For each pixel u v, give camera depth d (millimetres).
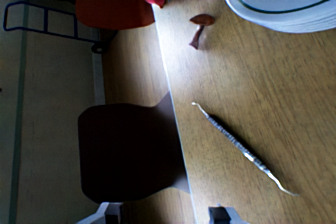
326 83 207
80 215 2001
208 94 333
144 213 1669
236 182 282
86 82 2551
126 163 795
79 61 2613
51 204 1925
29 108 2140
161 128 870
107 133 829
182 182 748
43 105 2215
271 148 247
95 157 781
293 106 230
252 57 274
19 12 2478
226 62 308
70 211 1975
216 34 327
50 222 1872
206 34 344
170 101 834
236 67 293
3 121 1990
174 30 416
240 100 285
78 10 988
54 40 2558
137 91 1888
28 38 2411
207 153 327
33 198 1879
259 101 263
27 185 1893
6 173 1854
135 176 781
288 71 237
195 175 345
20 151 1965
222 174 302
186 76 378
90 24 971
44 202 1906
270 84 253
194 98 358
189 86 370
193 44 348
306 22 186
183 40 391
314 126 213
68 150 2166
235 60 295
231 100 297
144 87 1790
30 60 2328
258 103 263
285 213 231
